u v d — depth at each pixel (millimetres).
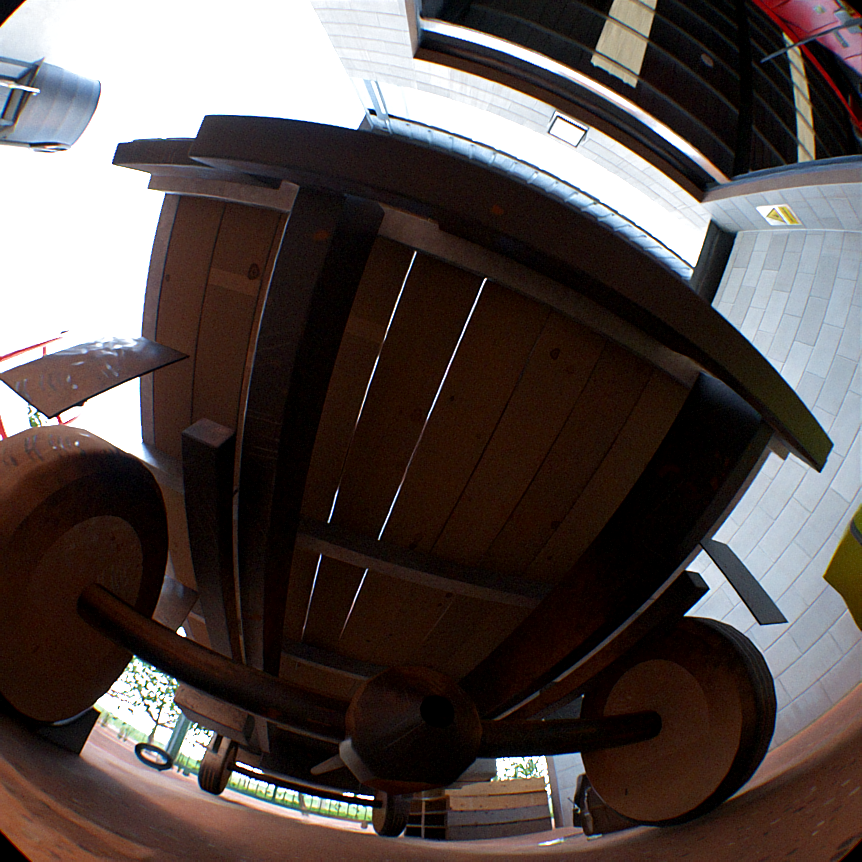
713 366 287
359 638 1032
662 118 3311
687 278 4054
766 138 2948
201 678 379
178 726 2485
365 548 771
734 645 485
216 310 587
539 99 1862
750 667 415
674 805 313
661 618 490
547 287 504
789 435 319
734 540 1652
